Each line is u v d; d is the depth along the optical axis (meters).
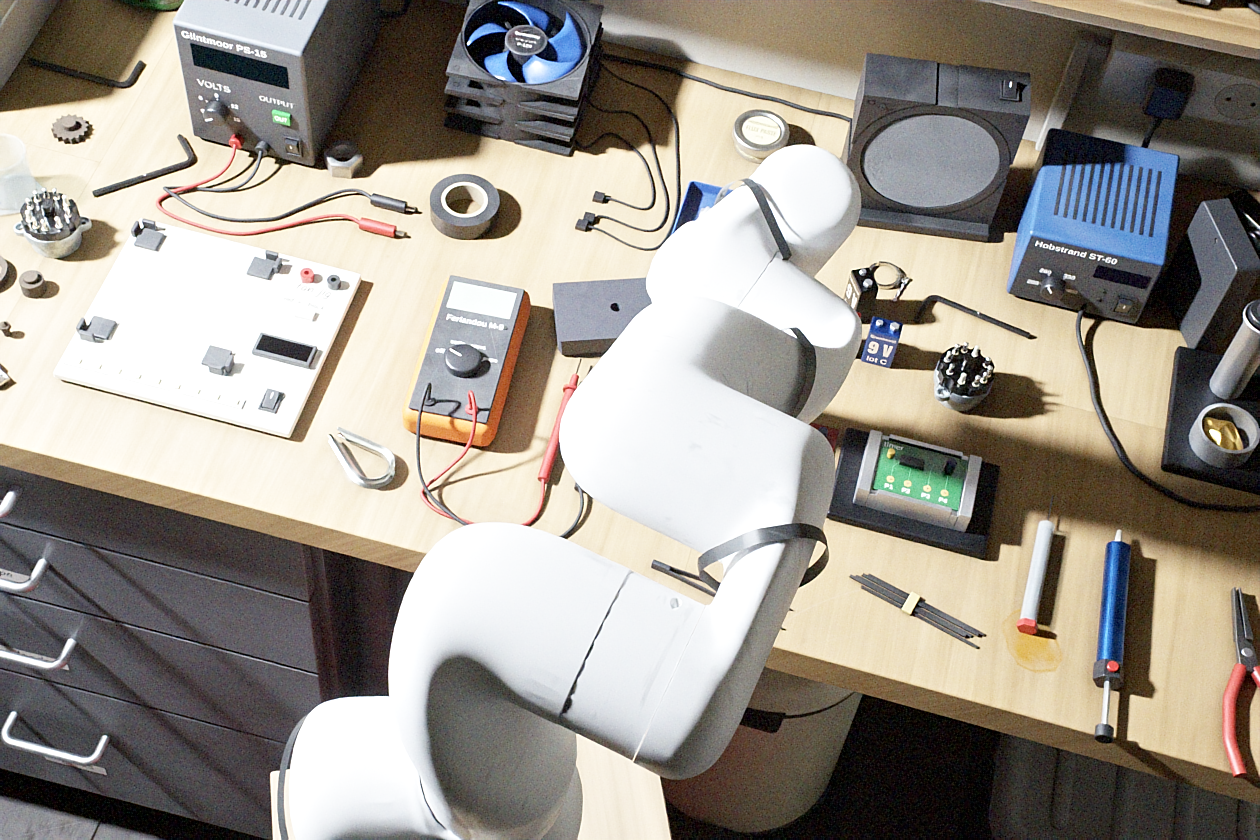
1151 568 1.513
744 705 0.906
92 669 1.857
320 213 1.666
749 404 0.956
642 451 0.937
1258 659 1.472
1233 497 1.557
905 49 1.730
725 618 0.908
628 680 0.889
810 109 1.774
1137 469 1.567
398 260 1.641
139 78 1.742
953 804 2.314
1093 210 1.609
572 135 1.703
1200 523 1.541
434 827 1.043
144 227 1.625
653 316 1.039
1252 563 1.522
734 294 1.176
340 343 1.585
